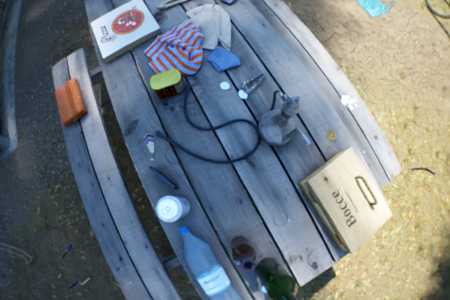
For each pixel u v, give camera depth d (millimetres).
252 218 664
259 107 760
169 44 805
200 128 731
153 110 757
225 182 694
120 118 750
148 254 900
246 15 876
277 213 668
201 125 743
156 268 884
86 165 1004
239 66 804
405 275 1207
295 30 1223
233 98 769
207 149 721
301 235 648
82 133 1052
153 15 880
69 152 1021
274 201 678
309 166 707
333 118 752
